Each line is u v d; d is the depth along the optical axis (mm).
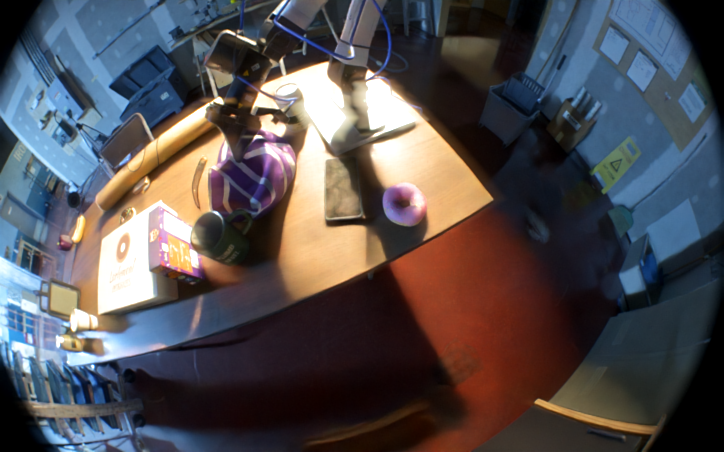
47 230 1664
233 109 302
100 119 1572
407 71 1912
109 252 344
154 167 527
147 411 638
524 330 853
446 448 610
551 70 1242
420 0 1971
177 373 834
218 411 747
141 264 326
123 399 524
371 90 572
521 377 731
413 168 458
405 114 516
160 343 310
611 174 1006
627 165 804
